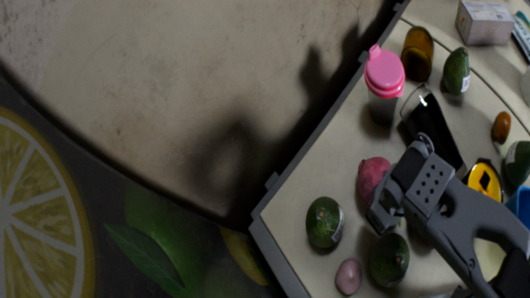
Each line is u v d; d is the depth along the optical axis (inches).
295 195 16.26
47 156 3.85
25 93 4.61
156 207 8.81
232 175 17.84
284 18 13.37
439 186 4.88
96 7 6.16
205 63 11.52
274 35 13.60
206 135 14.09
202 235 11.08
